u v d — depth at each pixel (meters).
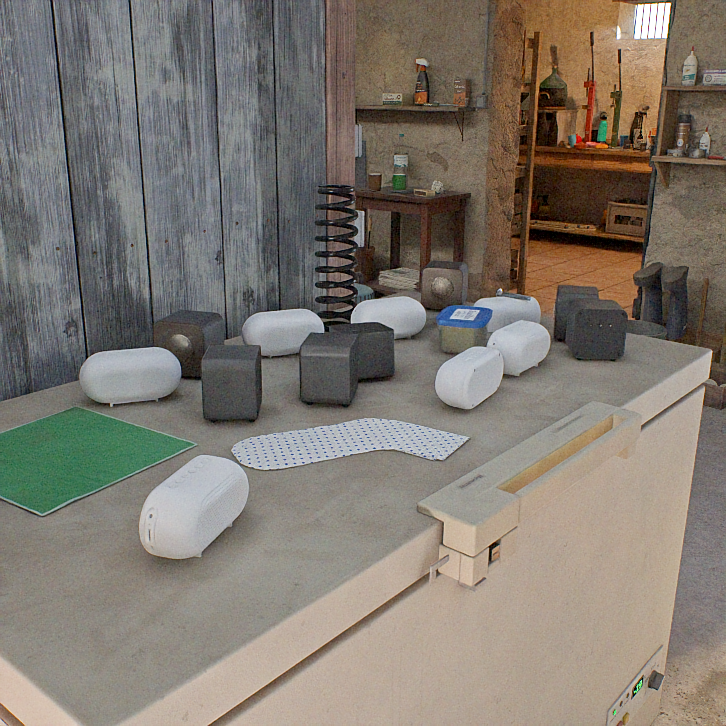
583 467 1.085
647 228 4.400
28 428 1.158
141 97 1.437
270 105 1.662
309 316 1.481
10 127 1.277
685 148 4.038
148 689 0.662
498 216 5.084
